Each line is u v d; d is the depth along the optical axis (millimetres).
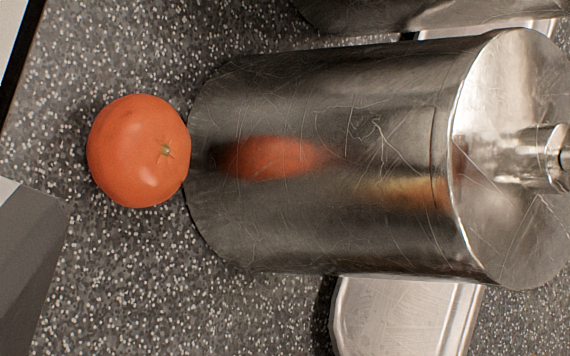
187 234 714
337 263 673
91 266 668
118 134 644
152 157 647
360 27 766
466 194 600
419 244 624
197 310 719
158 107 656
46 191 648
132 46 686
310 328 783
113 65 678
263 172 669
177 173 660
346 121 637
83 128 664
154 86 697
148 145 646
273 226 677
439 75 614
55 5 652
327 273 696
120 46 681
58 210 140
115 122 646
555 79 651
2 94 590
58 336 653
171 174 656
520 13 699
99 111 671
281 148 661
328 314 795
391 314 834
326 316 793
